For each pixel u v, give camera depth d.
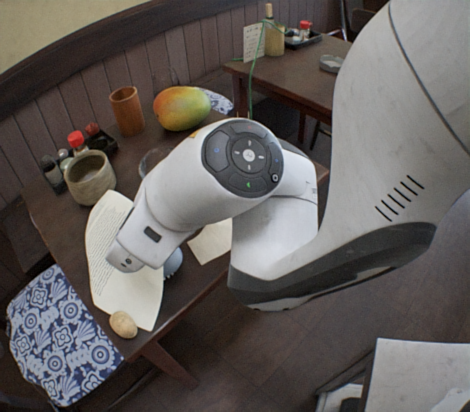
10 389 0.951
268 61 1.132
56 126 1.137
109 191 0.667
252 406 0.985
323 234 0.202
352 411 0.739
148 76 1.366
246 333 1.180
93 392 0.642
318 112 0.998
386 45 0.119
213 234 0.635
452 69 0.091
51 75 0.981
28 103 0.980
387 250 0.161
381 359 0.497
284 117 1.708
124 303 0.544
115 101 0.778
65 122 1.162
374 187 0.153
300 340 1.146
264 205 0.320
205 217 0.292
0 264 1.179
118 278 0.568
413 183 0.139
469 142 0.105
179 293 0.561
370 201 0.158
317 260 0.210
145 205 0.351
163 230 0.359
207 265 0.597
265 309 0.321
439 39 0.091
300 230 0.316
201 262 0.599
